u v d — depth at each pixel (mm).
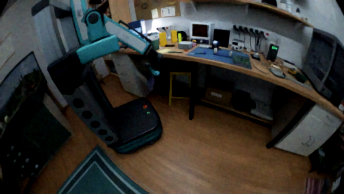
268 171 599
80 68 400
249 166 704
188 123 1182
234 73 1166
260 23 664
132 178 745
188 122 1192
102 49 451
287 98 738
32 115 493
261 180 563
